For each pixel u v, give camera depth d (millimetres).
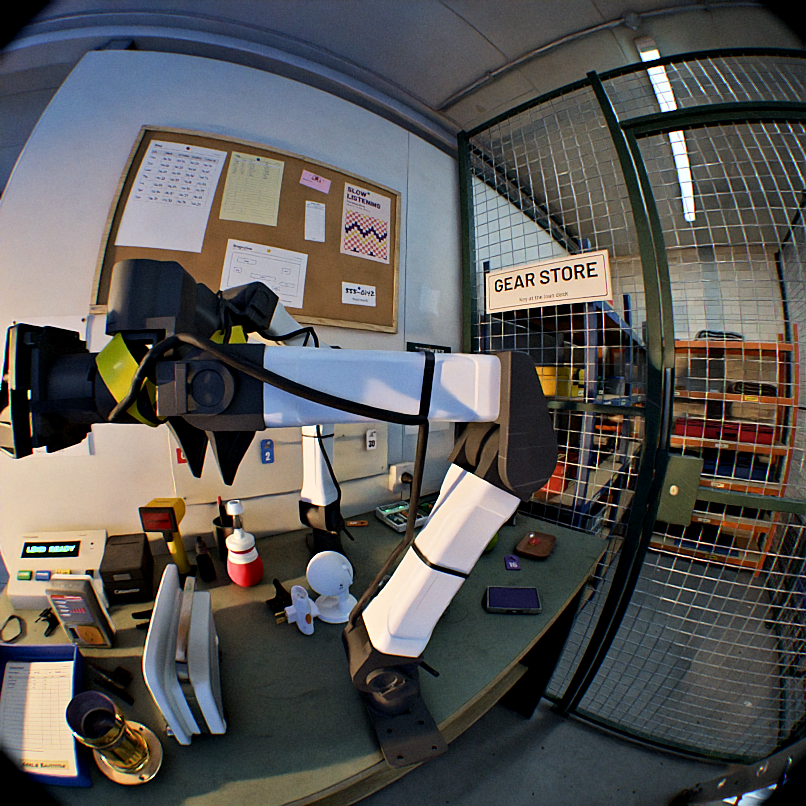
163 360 163
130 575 350
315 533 620
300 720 228
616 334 1492
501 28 498
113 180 374
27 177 202
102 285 412
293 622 414
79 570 304
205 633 242
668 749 329
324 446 598
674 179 1040
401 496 998
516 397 235
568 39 464
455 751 622
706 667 629
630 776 309
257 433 675
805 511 280
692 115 380
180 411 157
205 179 517
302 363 196
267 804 99
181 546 469
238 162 558
